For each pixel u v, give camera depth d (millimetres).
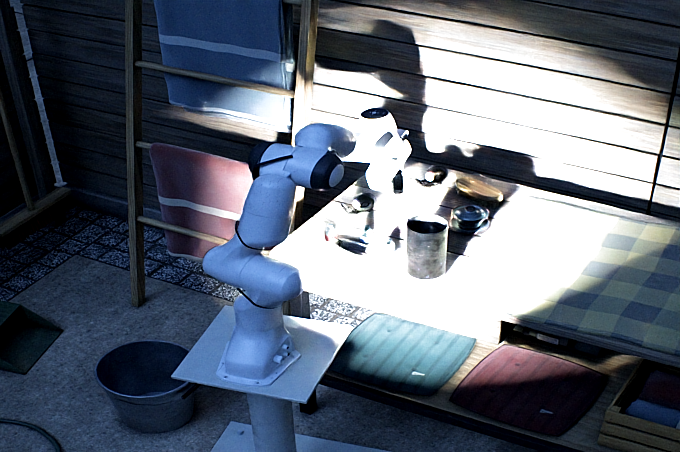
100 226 4643
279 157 2613
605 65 3137
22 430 3610
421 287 2974
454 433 3571
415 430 3587
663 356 2707
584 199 3505
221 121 4030
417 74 3493
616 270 3012
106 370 3581
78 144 4511
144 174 4443
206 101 3610
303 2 3174
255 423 3073
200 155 3654
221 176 3645
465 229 3187
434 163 3697
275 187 2558
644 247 3101
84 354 3943
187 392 3467
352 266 3062
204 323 4084
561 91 3269
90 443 3557
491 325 2941
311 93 3373
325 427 3609
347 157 2994
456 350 3553
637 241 3127
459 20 3286
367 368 3486
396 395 3422
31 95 4383
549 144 3424
